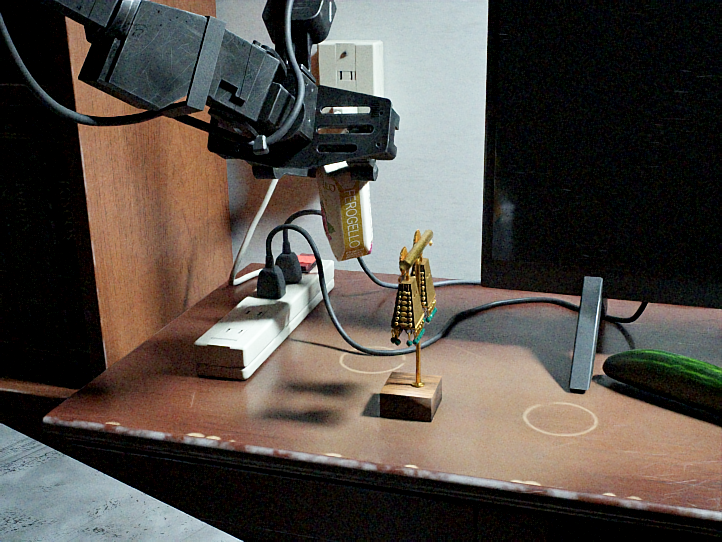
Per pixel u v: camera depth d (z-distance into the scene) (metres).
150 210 1.046
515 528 0.723
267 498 0.786
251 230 1.078
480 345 0.939
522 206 0.885
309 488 0.770
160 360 0.923
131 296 1.023
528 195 0.880
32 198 1.000
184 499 0.813
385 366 0.897
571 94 0.841
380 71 1.116
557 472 0.711
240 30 1.170
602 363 0.892
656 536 1.067
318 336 0.970
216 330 0.901
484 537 0.733
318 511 0.774
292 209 1.224
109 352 0.990
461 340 0.952
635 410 0.802
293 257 1.016
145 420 0.805
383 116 0.726
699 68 0.802
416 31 1.104
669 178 0.837
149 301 1.060
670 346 0.926
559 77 0.839
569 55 0.831
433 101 1.124
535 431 0.771
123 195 0.992
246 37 1.171
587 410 0.804
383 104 0.728
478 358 0.910
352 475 0.735
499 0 0.835
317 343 0.953
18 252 1.028
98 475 0.665
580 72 0.833
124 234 1.000
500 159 0.878
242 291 1.103
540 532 0.717
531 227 0.889
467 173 1.138
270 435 0.775
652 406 0.808
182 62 0.603
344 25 1.128
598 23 0.816
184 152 1.109
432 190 1.158
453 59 1.101
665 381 0.803
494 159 0.880
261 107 0.647
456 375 0.875
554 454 0.736
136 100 0.595
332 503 0.767
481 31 1.082
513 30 0.839
